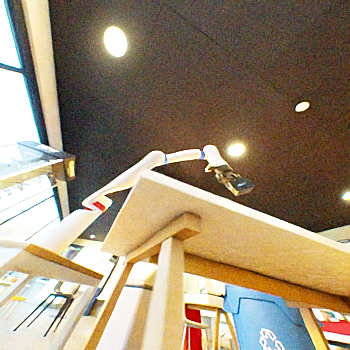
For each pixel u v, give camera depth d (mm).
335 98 1295
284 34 1062
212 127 1659
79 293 4170
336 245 333
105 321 407
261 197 2422
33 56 1260
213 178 2260
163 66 1309
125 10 1091
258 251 396
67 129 1982
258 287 499
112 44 1246
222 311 1570
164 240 313
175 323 160
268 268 493
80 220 457
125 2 1061
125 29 1167
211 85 1361
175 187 250
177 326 158
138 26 1143
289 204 2448
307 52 1112
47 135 1901
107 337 646
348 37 1028
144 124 1757
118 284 482
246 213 279
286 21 1016
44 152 1318
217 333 1380
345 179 1912
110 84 1484
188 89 1414
